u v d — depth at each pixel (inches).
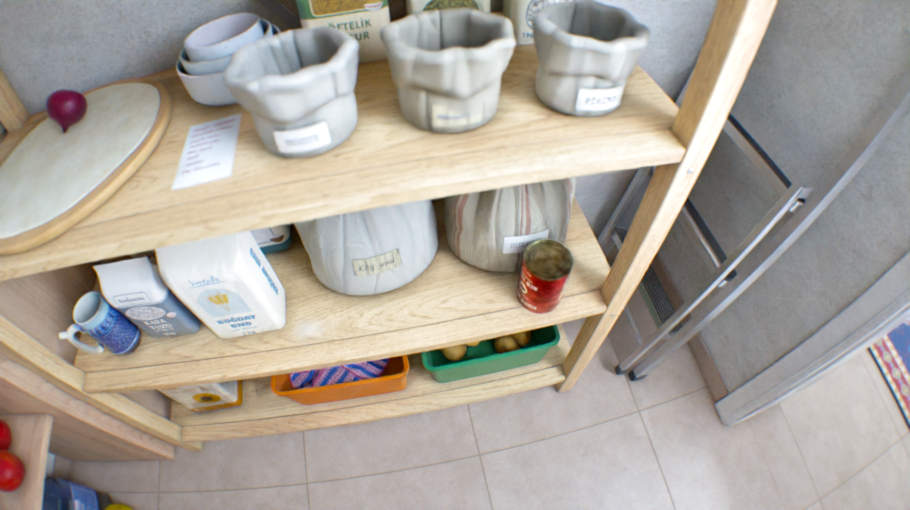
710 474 37.96
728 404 40.14
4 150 19.92
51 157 17.90
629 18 17.61
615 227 46.42
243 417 38.26
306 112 15.66
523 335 41.93
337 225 24.95
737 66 14.51
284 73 18.01
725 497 36.22
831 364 26.91
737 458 38.67
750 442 39.60
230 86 14.67
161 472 37.84
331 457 40.44
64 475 34.77
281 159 17.64
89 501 31.00
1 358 19.92
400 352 27.71
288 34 16.72
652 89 20.97
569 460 40.15
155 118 19.29
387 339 28.08
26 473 21.62
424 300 29.93
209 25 20.29
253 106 15.21
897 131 19.23
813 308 28.70
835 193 22.64
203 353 27.05
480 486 38.80
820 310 27.96
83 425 27.81
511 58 22.63
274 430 37.64
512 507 37.42
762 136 31.87
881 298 21.68
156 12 21.15
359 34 21.05
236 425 37.70
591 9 18.37
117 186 16.63
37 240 14.47
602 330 32.61
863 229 23.22
